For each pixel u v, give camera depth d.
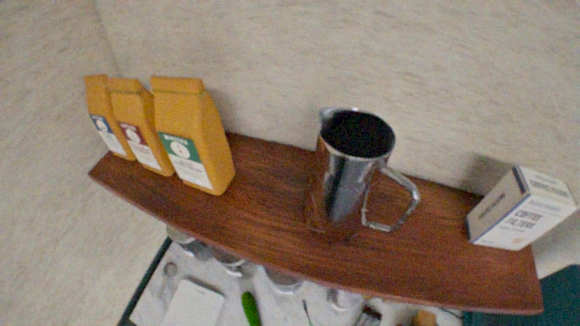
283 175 0.401
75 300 0.390
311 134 0.423
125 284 0.596
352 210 0.250
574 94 0.166
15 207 0.244
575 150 0.212
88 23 0.315
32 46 0.216
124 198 0.362
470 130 0.295
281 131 0.442
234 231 0.325
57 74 0.290
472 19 0.187
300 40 0.296
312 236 0.323
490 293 0.236
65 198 0.371
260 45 0.320
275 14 0.275
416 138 0.348
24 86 0.227
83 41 0.322
